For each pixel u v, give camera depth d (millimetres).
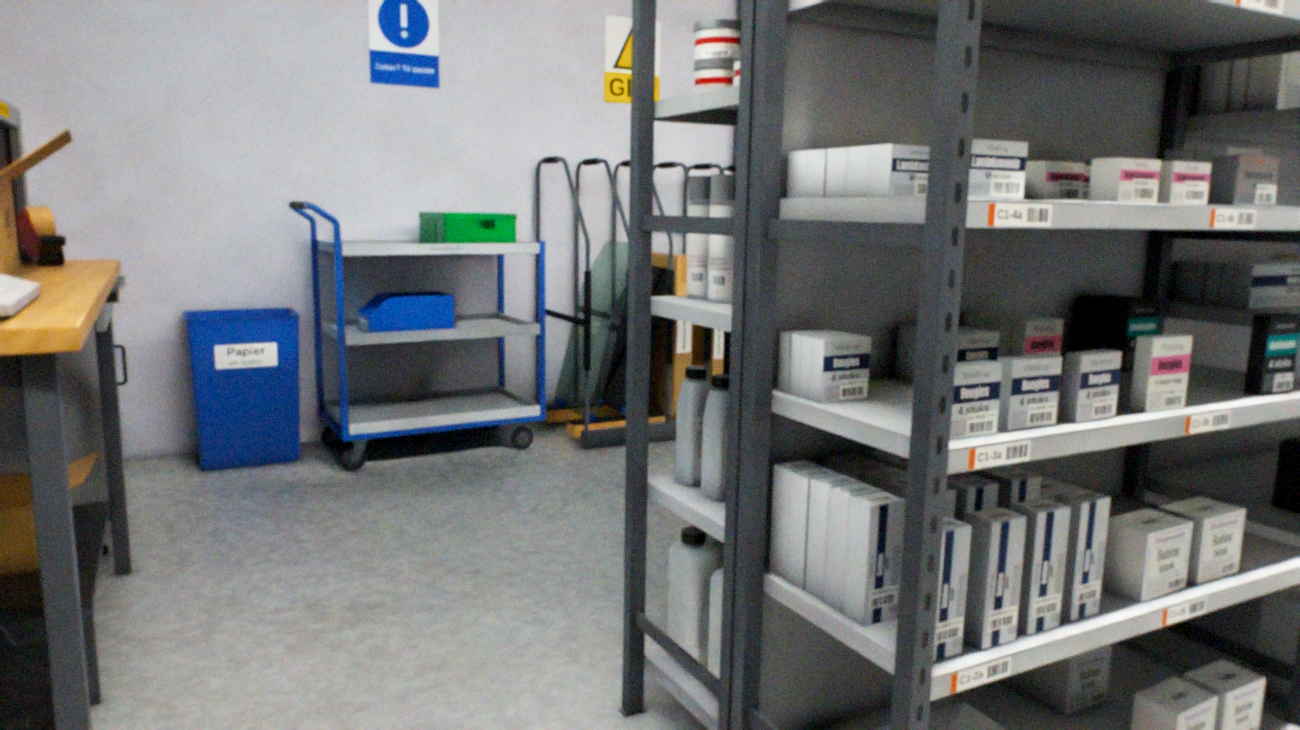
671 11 4497
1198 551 1450
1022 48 1584
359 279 3996
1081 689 1691
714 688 1593
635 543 1825
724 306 1634
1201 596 1421
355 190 3931
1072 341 1785
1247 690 1585
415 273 4107
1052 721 1658
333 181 3883
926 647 1139
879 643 1242
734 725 1515
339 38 3807
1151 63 1750
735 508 1472
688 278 1763
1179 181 1282
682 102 1609
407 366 4156
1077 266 1758
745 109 1376
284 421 3638
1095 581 1332
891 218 1168
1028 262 1692
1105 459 1893
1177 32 1567
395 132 3971
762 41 1327
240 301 3785
